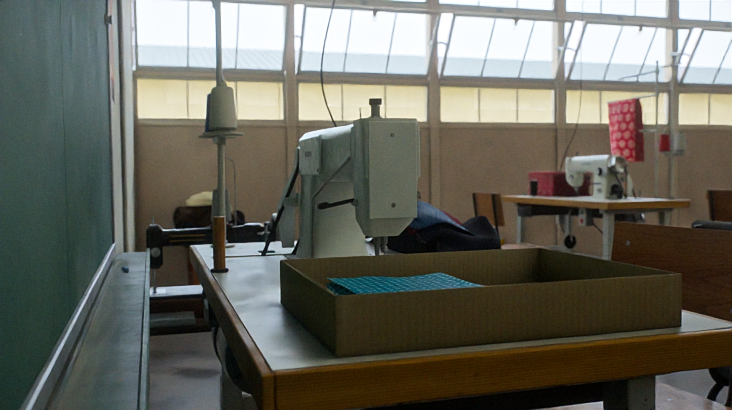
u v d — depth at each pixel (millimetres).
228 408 1672
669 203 3968
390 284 868
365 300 675
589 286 747
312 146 1372
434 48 5623
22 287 512
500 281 1047
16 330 486
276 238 2087
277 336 763
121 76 2804
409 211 1114
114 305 1011
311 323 766
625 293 761
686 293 1522
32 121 573
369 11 5306
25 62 547
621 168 4171
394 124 1101
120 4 2793
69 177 826
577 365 712
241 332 785
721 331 765
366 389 647
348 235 1412
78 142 940
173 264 5240
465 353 683
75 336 792
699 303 1487
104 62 1547
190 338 3983
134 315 937
